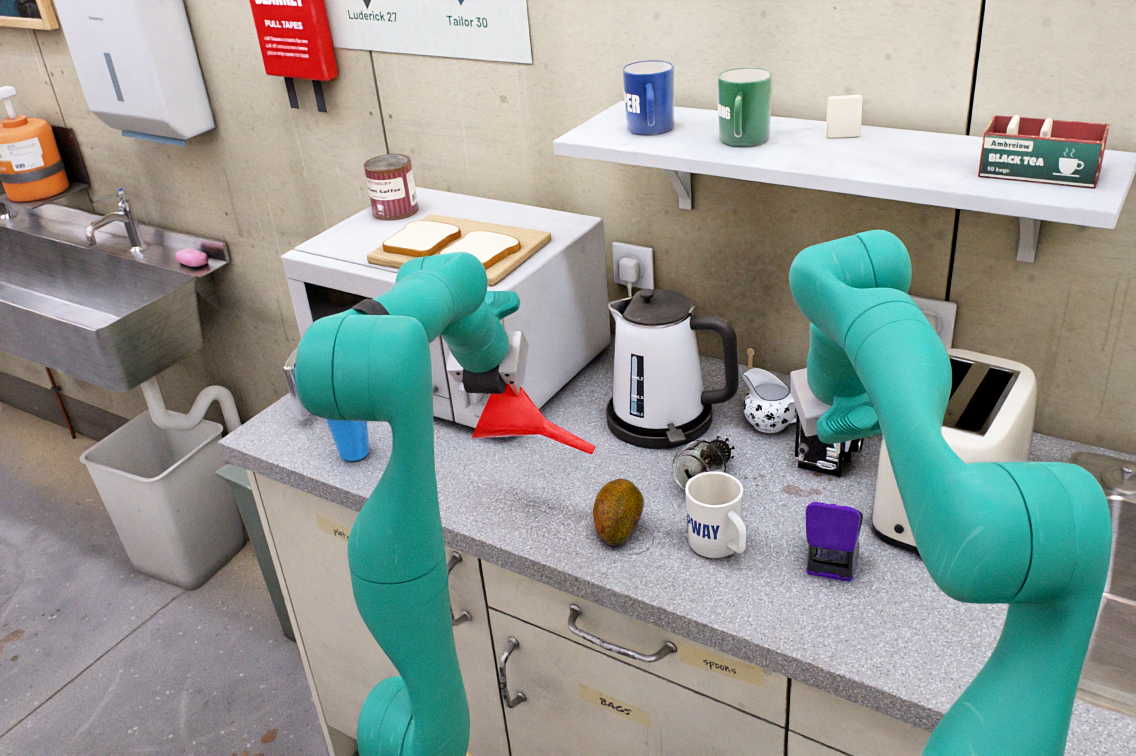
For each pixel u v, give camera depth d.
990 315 1.586
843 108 1.480
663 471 1.624
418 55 1.954
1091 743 1.136
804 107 1.589
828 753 1.386
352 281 1.735
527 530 1.527
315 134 2.210
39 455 3.487
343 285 1.753
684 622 1.357
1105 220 1.218
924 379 0.754
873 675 1.242
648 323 1.595
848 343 0.843
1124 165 1.330
